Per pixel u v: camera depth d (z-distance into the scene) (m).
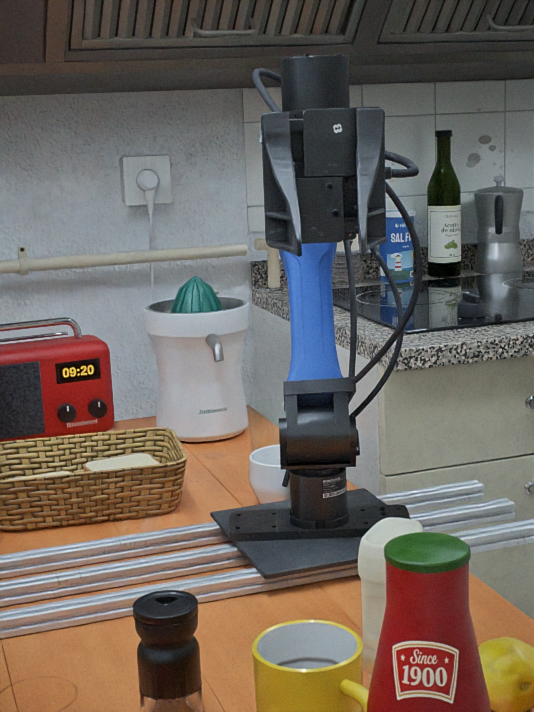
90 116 1.918
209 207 2.016
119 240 1.975
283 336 1.924
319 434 1.167
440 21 1.821
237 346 1.661
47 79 1.744
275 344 1.970
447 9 1.801
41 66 1.672
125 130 1.941
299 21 1.747
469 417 1.600
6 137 1.880
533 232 2.242
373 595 0.881
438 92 2.111
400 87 2.084
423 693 0.690
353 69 1.891
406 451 1.577
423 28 1.824
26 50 1.643
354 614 1.084
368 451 1.617
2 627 1.061
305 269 1.225
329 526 1.206
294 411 1.173
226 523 1.263
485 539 1.217
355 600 1.115
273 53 1.776
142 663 0.885
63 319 1.668
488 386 1.600
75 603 1.090
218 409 1.654
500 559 1.664
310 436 1.167
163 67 1.737
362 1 1.737
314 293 1.216
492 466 1.628
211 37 1.720
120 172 1.948
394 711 0.699
